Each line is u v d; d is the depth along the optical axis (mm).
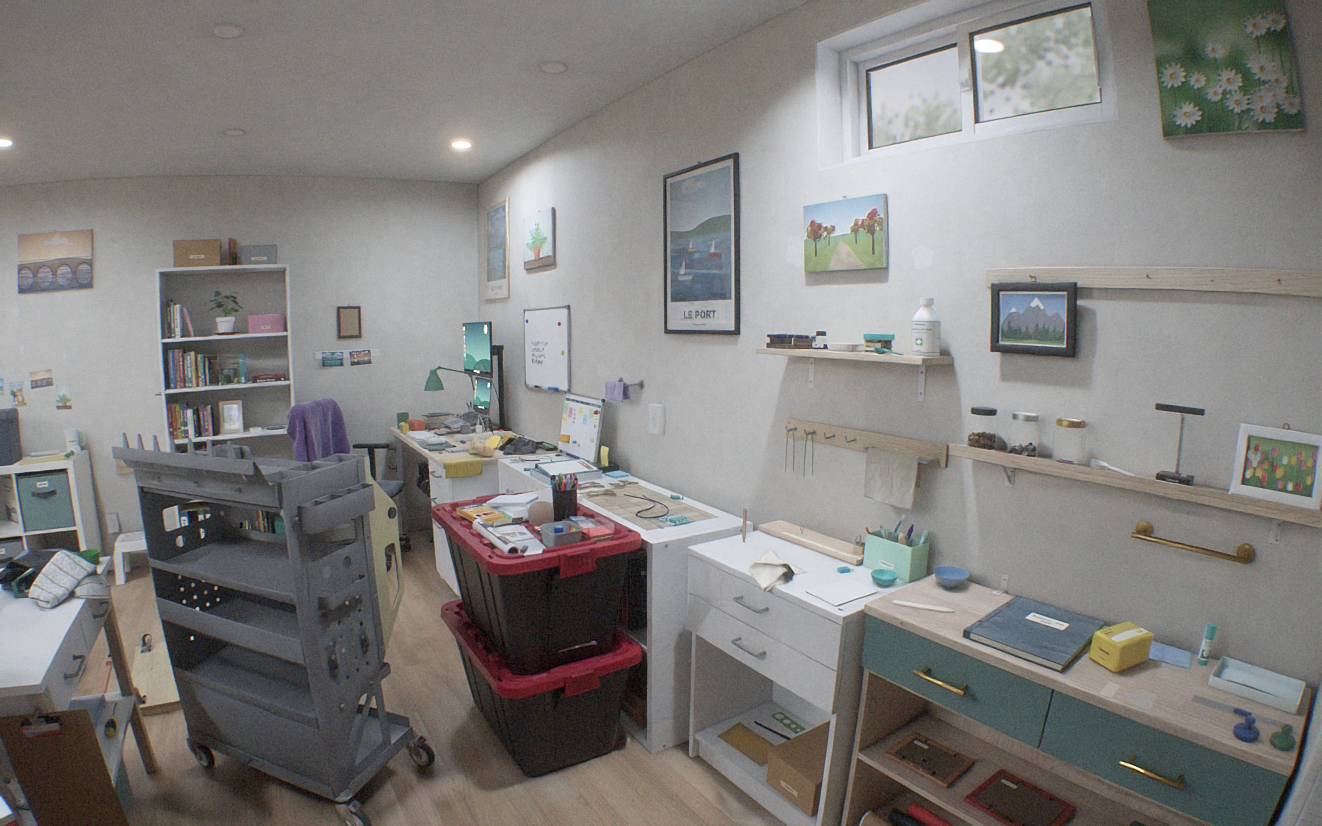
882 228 1646
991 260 1410
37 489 2756
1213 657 1013
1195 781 792
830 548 1805
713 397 2372
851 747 1528
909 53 1659
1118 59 1061
